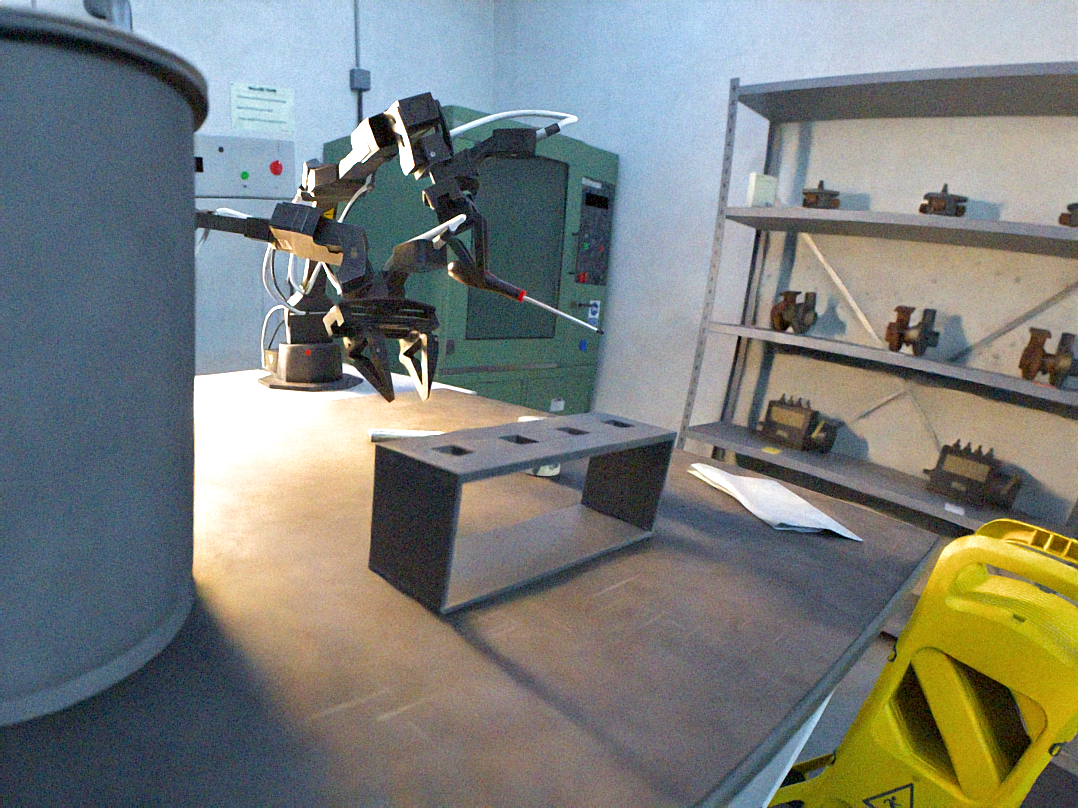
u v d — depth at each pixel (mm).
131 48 167
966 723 624
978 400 1351
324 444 668
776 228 1739
